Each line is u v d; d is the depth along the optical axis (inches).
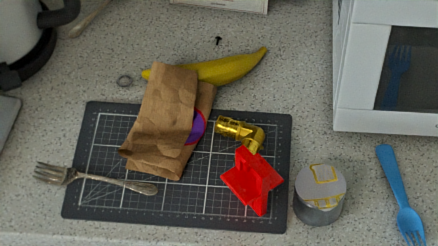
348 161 42.20
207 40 46.86
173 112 42.56
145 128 42.78
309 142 42.84
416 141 43.06
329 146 42.72
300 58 46.24
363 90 39.87
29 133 42.71
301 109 44.11
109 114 43.45
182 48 46.45
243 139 41.72
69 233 39.30
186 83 42.93
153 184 40.96
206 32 47.22
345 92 40.06
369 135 43.21
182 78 42.97
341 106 40.94
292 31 47.44
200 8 48.34
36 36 44.48
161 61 45.85
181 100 42.57
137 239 39.22
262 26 47.61
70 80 44.88
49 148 42.19
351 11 36.34
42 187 40.79
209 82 43.89
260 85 45.01
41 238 39.34
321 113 43.98
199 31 47.25
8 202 40.22
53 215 39.86
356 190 41.17
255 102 44.31
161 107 42.61
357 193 41.07
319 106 44.26
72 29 46.95
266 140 42.72
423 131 42.22
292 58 46.23
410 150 42.70
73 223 39.63
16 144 42.28
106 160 41.73
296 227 39.84
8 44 42.93
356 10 35.64
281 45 46.78
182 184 41.00
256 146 41.42
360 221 40.12
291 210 40.39
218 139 42.68
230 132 42.03
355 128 42.31
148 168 41.23
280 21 47.89
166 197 40.53
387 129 42.24
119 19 47.66
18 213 39.87
